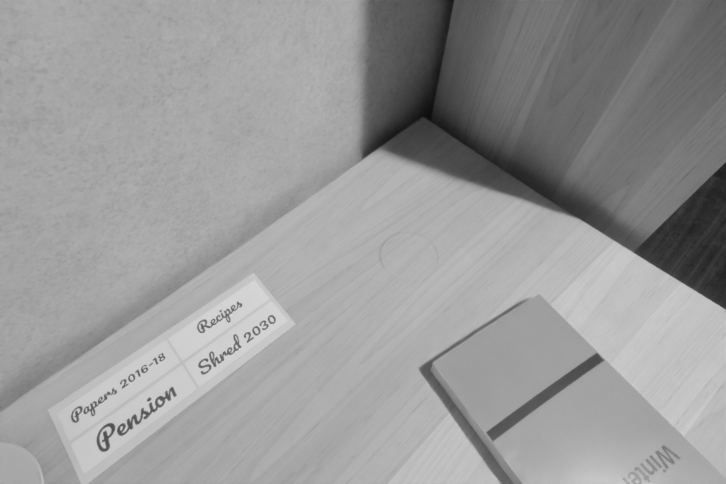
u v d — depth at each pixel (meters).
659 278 0.481
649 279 0.480
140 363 0.438
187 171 0.414
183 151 0.397
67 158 0.334
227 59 0.371
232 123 0.415
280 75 0.420
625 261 0.492
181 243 0.468
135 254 0.435
